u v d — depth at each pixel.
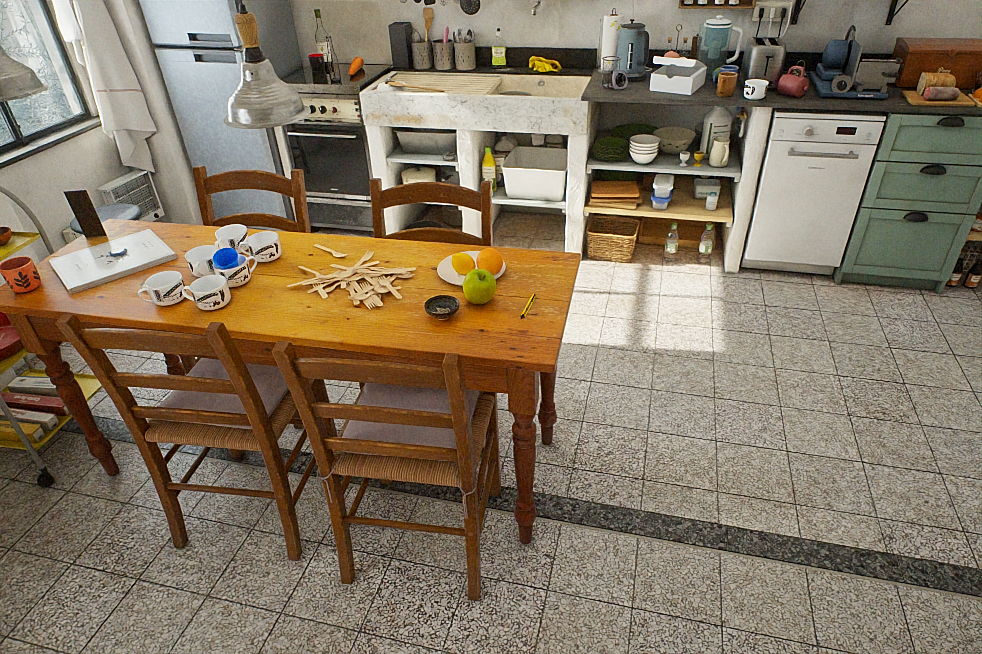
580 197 3.359
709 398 2.605
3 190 2.155
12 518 2.226
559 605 1.890
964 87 2.897
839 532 2.062
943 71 2.882
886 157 2.865
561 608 1.882
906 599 1.867
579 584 1.943
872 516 2.109
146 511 2.231
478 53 3.609
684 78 2.971
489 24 3.529
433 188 2.261
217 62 3.367
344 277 1.911
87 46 3.279
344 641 1.823
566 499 2.210
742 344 2.893
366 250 2.085
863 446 2.362
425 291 1.864
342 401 2.670
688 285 3.320
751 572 1.956
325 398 2.189
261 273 1.985
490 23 3.525
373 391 1.918
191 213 3.929
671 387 2.669
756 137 2.985
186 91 3.514
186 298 1.879
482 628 1.840
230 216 2.503
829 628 1.804
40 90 1.850
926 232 3.012
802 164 2.977
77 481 2.357
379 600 1.923
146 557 2.076
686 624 1.828
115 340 1.591
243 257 1.943
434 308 1.758
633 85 3.162
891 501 2.154
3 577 2.034
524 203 3.469
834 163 2.940
